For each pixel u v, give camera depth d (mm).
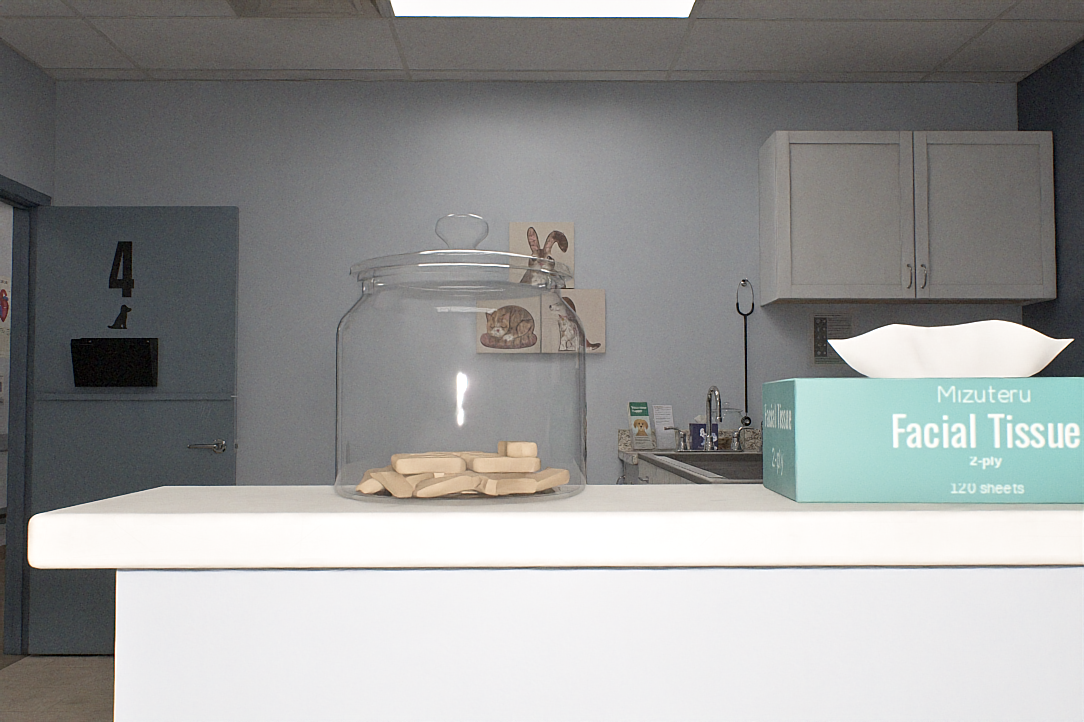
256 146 4683
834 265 4373
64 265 4474
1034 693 587
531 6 3829
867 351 641
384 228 4674
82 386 4400
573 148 4704
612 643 585
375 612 584
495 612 585
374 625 584
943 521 541
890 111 4733
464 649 584
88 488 4431
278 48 4279
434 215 4680
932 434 588
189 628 582
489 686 583
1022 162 4405
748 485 724
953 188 4395
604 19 3959
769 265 4502
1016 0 3786
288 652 582
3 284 7266
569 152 4703
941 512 544
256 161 4680
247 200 4671
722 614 587
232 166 4677
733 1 3792
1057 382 585
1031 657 588
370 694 582
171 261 4477
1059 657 589
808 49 4301
